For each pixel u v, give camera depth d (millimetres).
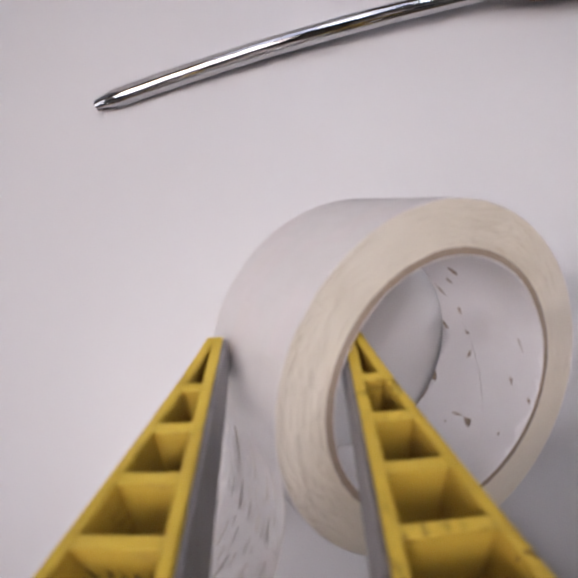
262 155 210
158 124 214
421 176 205
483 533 66
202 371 116
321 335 105
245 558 121
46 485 195
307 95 213
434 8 203
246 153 210
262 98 213
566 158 204
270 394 105
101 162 213
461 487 76
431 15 216
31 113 218
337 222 123
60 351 202
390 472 79
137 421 197
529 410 140
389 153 207
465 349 167
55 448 197
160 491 81
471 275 148
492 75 210
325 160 208
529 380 142
